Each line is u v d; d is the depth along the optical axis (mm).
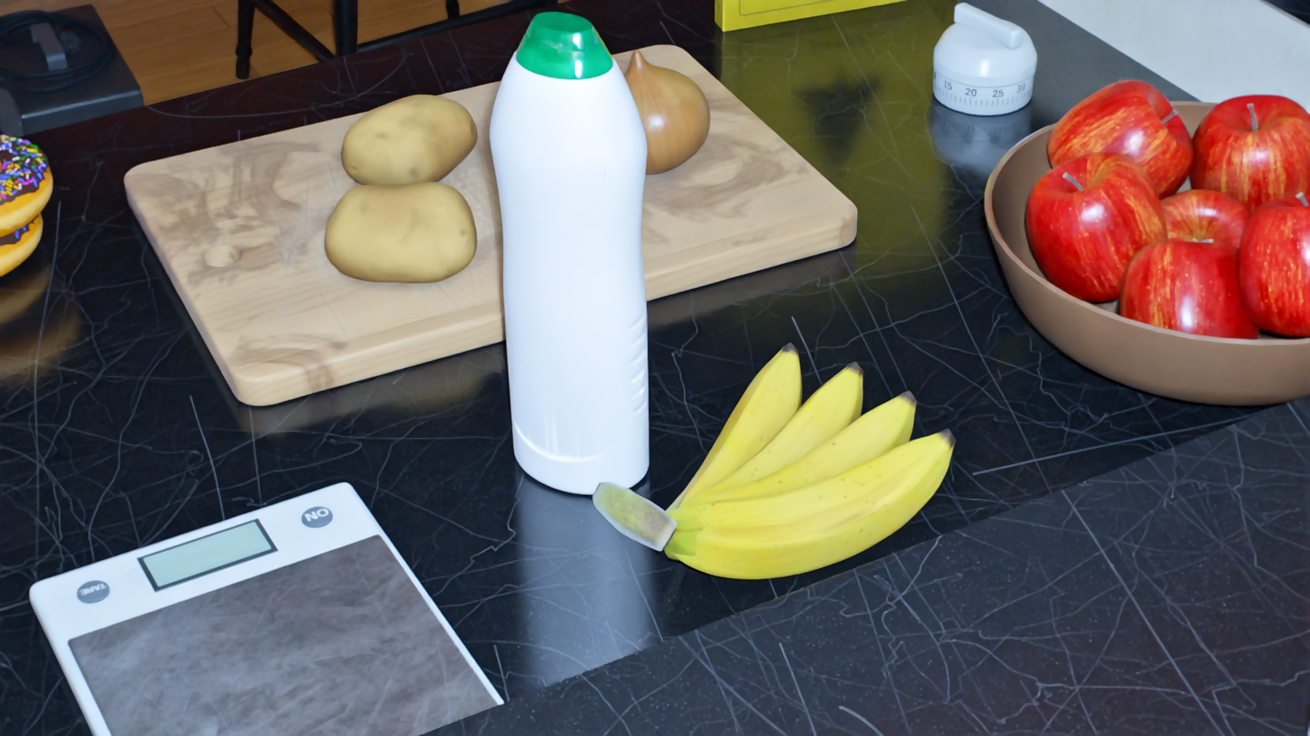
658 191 1355
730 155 1391
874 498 1068
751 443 1107
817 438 1107
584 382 1093
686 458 1162
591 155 1017
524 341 1097
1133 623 856
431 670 995
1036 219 1186
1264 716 812
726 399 1206
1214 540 897
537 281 1069
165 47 3603
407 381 1225
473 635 1049
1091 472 1147
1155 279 1142
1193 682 828
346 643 1011
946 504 1127
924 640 850
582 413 1105
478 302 1255
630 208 1044
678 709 821
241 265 1292
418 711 973
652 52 1512
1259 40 1421
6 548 1110
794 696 825
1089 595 870
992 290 1293
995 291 1292
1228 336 1134
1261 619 857
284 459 1167
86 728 1001
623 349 1086
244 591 1042
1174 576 879
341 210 1260
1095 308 1120
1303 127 1219
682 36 1577
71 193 1405
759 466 1090
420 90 1514
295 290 1268
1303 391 1128
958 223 1356
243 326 1238
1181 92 1493
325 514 1092
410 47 1569
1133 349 1123
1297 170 1217
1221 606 863
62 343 1262
